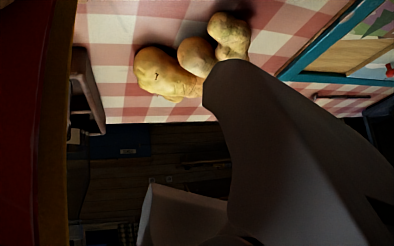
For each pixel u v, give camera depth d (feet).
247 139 0.186
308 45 0.747
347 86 1.173
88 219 7.756
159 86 0.690
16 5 0.212
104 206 8.070
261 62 0.852
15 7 0.211
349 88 1.204
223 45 0.602
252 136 0.182
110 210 8.089
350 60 0.871
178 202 0.378
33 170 0.176
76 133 0.875
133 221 8.144
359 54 0.830
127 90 0.923
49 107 0.236
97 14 0.529
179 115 1.268
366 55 0.841
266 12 0.601
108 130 7.701
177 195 0.415
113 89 0.898
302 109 0.202
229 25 0.557
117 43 0.647
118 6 0.519
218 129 10.401
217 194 9.462
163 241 0.282
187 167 9.135
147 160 7.983
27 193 0.168
